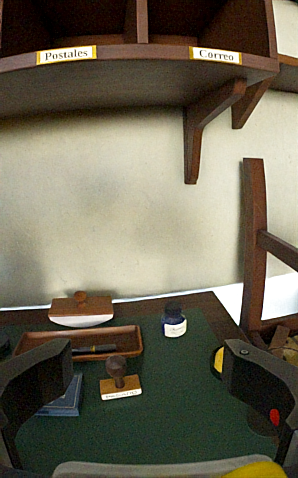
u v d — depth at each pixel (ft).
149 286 2.003
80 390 1.063
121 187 1.711
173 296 1.959
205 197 1.837
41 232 1.713
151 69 0.782
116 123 1.563
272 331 1.777
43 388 0.334
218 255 2.017
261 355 0.366
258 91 1.280
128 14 0.866
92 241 1.802
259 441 0.803
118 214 1.770
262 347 1.500
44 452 0.769
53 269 1.820
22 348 1.348
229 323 1.597
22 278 1.799
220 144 1.723
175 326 1.448
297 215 2.032
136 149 1.643
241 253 2.051
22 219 1.658
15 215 1.639
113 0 0.898
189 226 1.891
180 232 1.895
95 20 1.079
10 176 1.546
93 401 1.052
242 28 0.849
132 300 2.020
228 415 0.951
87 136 1.559
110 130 1.572
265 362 0.341
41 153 1.539
